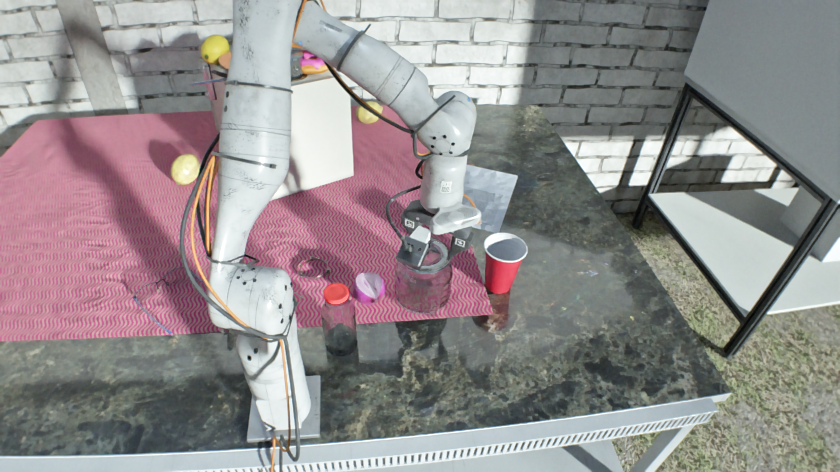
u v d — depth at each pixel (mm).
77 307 999
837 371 1864
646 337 1015
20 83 1730
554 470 1317
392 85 659
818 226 1448
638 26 1958
